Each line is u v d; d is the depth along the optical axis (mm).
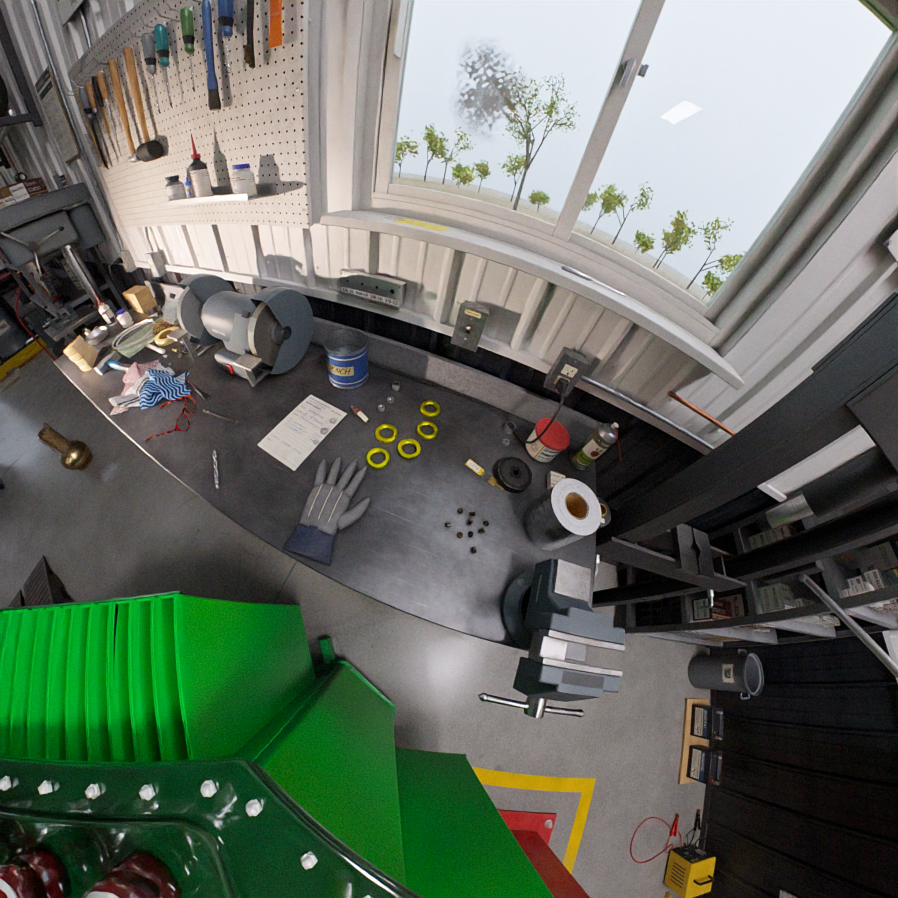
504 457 705
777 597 502
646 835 455
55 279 852
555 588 401
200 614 326
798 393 209
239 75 241
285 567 1166
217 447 561
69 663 158
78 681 157
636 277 434
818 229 175
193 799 105
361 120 342
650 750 762
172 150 374
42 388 1284
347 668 872
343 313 772
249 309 564
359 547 504
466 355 752
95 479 1079
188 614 297
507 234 475
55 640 166
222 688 292
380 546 513
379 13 175
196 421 588
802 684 488
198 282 555
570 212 398
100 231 638
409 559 508
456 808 355
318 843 113
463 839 257
